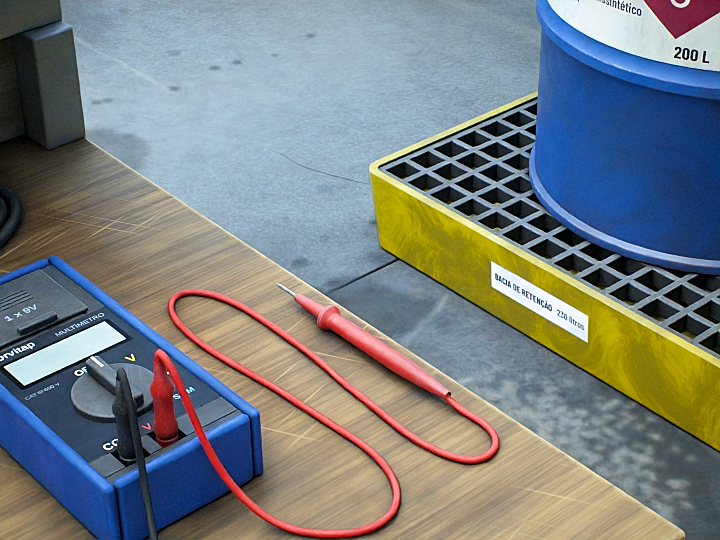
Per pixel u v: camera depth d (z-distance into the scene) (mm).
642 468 2097
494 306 2389
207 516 706
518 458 738
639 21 2084
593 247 2320
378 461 733
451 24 3343
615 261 2275
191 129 2949
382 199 2505
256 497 717
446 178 2537
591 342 2236
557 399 2228
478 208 2427
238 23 3364
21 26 965
